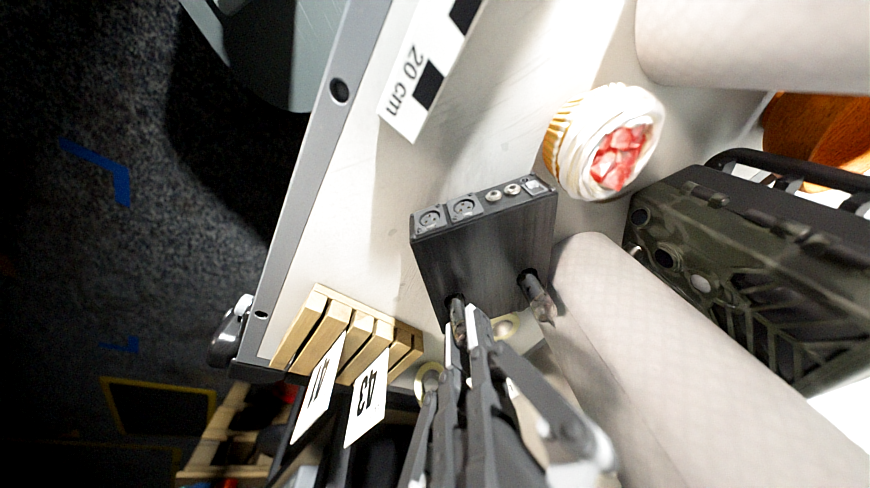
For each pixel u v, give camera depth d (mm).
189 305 1005
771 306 127
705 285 157
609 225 222
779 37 83
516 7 118
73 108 577
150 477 2095
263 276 190
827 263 109
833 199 202
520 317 292
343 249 188
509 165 169
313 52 379
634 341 144
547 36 128
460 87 135
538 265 178
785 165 145
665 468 113
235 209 796
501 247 161
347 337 212
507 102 144
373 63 122
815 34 75
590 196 147
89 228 751
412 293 233
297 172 148
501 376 123
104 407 1346
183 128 641
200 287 960
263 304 208
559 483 72
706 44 105
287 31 359
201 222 803
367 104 133
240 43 358
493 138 156
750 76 101
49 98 558
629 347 144
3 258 758
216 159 699
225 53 362
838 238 114
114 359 1125
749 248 129
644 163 131
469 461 90
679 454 110
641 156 132
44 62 522
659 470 115
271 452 1154
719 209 152
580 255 202
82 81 552
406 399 384
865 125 162
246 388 1415
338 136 140
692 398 115
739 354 123
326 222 172
